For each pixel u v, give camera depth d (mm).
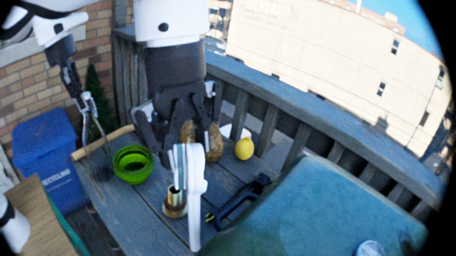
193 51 224
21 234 388
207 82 308
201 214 518
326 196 269
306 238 212
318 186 284
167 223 480
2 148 924
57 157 943
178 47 213
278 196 271
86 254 886
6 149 982
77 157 571
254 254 199
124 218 466
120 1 1161
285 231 220
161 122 281
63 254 430
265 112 743
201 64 240
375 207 252
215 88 304
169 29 196
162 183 581
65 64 337
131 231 441
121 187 542
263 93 642
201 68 242
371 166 488
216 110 319
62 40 314
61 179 1022
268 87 647
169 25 194
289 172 324
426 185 346
